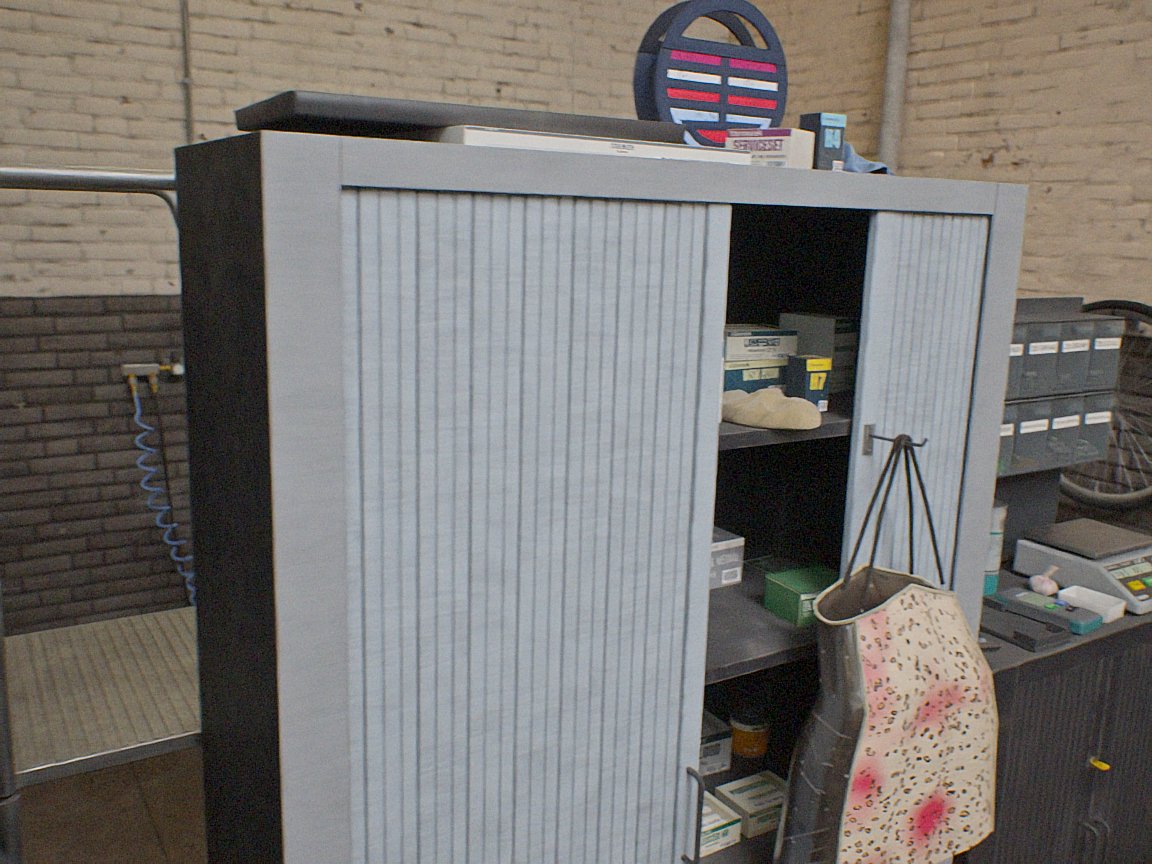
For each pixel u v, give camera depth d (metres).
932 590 1.515
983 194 1.571
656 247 1.277
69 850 2.856
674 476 1.361
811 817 1.436
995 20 3.712
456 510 1.195
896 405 1.572
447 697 1.235
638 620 1.373
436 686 1.226
